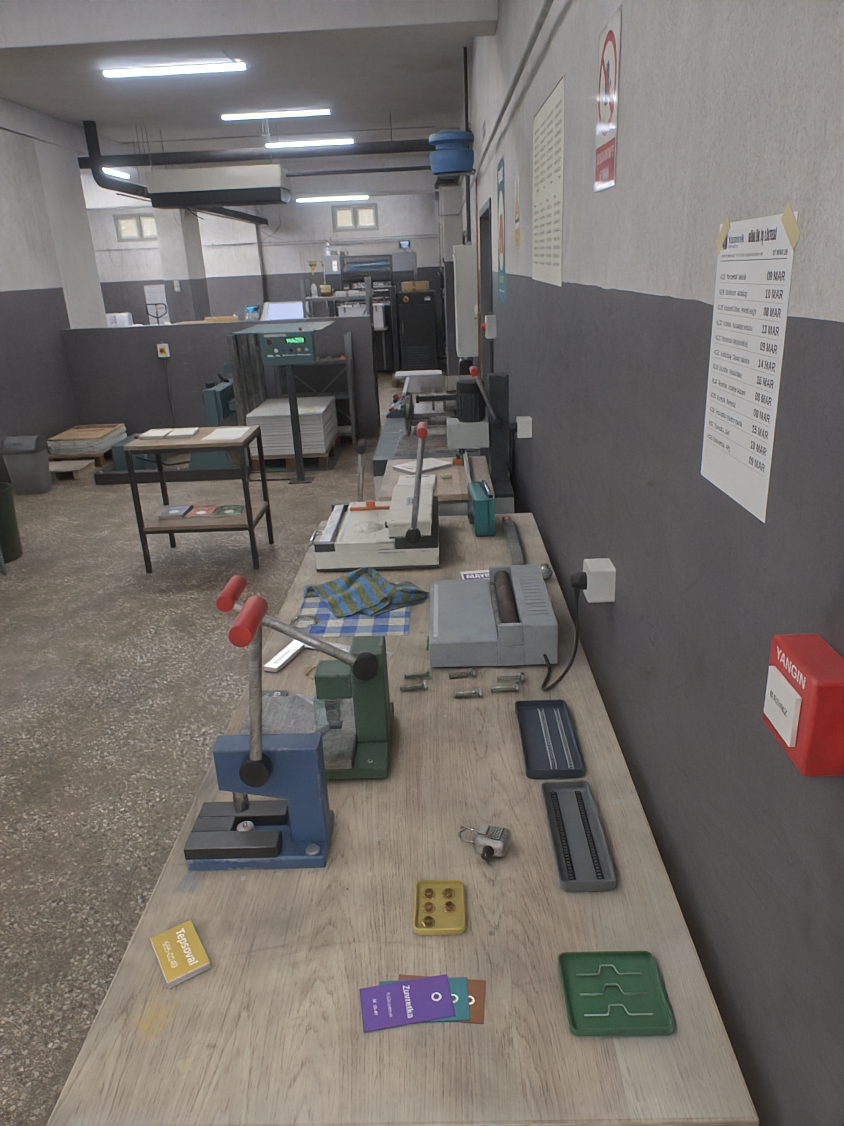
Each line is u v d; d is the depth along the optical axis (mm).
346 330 8067
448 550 2444
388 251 16915
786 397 751
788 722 660
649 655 1310
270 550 5158
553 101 2129
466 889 1120
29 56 3996
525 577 1933
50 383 7885
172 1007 961
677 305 1085
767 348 789
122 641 3965
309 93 7515
